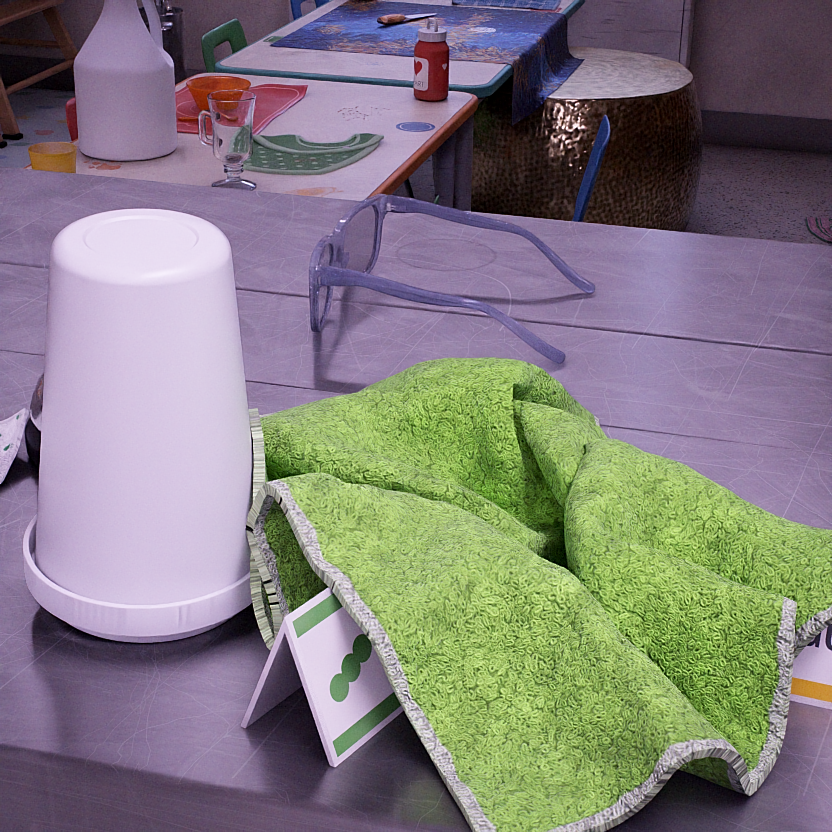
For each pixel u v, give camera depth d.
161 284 0.545
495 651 0.544
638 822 0.513
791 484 0.732
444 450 0.671
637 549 0.559
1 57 5.358
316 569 0.548
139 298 0.545
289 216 1.084
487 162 3.773
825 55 4.683
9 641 0.602
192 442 0.573
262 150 2.796
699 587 0.549
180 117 2.980
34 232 1.043
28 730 0.552
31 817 0.550
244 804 0.523
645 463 0.597
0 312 0.912
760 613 0.540
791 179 4.526
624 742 0.510
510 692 0.539
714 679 0.548
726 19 4.715
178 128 2.927
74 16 5.243
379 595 0.540
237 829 0.528
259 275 0.976
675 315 0.926
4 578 0.644
